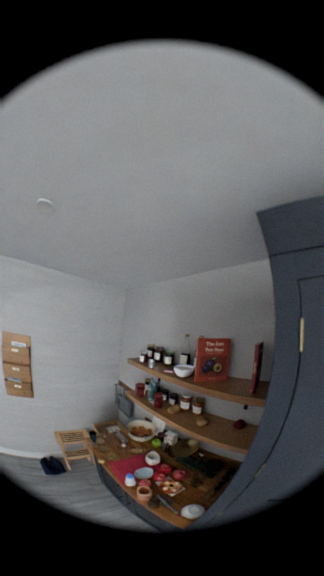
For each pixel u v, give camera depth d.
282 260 0.200
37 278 1.063
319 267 0.147
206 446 0.594
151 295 1.392
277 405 0.139
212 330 0.876
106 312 1.547
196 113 0.149
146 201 0.431
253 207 0.387
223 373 0.664
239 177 0.293
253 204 0.374
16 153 0.149
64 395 1.014
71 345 1.211
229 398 0.475
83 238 0.661
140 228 0.582
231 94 0.084
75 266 1.074
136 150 0.251
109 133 0.197
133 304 1.582
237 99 0.091
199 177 0.322
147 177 0.336
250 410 0.539
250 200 0.362
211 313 0.911
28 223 0.484
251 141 0.181
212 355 0.694
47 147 0.184
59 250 0.789
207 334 0.893
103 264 1.009
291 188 0.260
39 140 0.152
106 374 1.404
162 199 0.419
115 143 0.226
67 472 0.409
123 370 1.461
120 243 0.711
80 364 1.231
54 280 1.186
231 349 0.753
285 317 0.180
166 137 0.216
